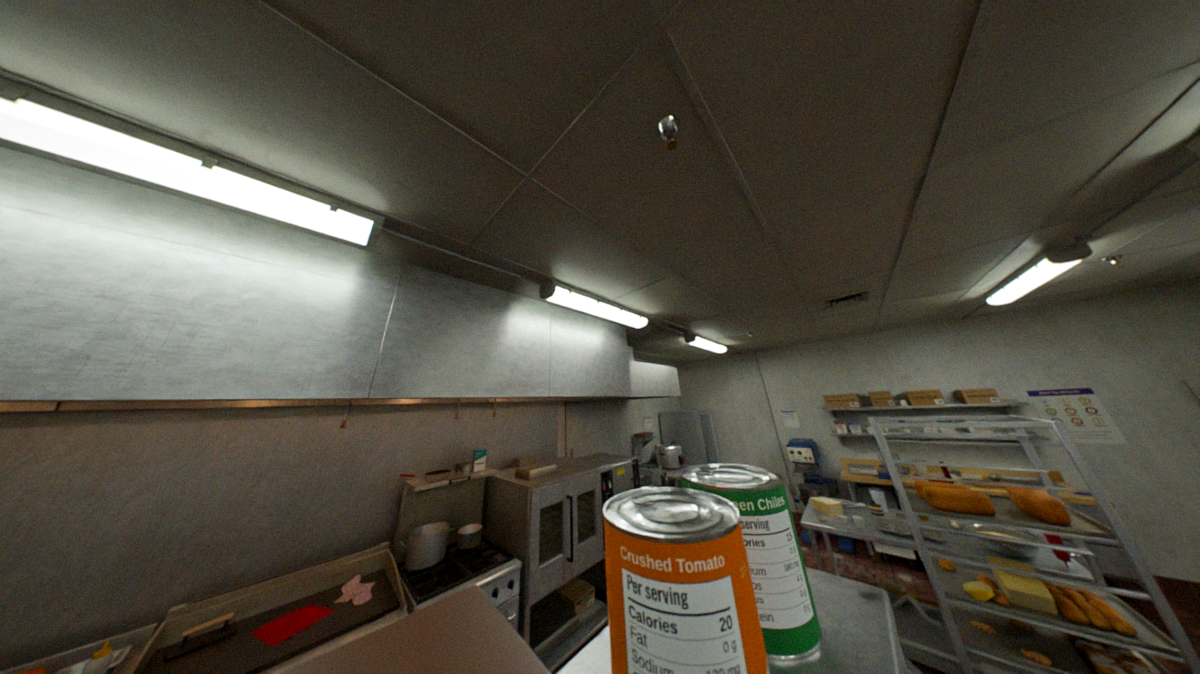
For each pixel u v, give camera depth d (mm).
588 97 758
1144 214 1383
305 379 1103
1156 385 2406
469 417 2644
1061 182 1140
